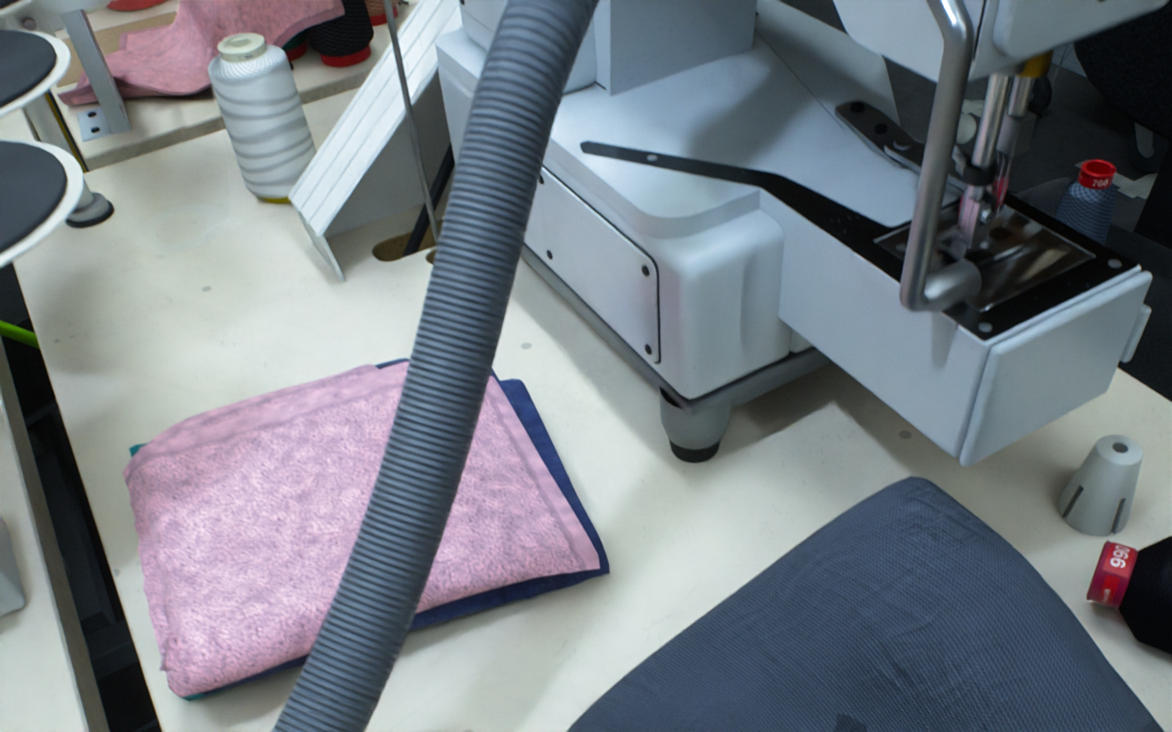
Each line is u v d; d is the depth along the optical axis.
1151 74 1.058
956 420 0.416
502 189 0.351
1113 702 0.353
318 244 0.705
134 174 0.831
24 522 0.562
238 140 0.739
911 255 0.361
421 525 0.363
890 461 0.547
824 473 0.545
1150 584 0.430
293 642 0.441
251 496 0.506
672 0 0.523
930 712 0.379
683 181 0.479
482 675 0.471
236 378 0.637
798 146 0.494
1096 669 0.360
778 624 0.416
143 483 0.525
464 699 0.463
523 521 0.493
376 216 0.752
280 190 0.764
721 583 0.498
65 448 1.752
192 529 0.493
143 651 0.495
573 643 0.480
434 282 0.360
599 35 0.528
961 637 0.378
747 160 0.488
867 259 0.425
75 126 0.900
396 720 0.458
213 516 0.499
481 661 0.477
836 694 0.398
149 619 0.508
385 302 0.682
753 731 0.395
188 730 0.462
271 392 0.582
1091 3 0.326
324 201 0.677
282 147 0.743
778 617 0.417
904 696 0.385
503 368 0.625
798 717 0.400
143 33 1.028
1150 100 1.076
